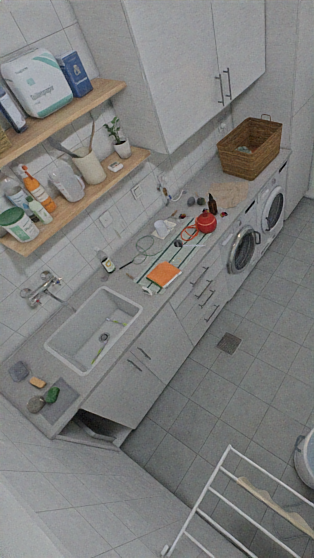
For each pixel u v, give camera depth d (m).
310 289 2.735
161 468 2.062
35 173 1.403
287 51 1.945
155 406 2.313
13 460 0.978
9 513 0.720
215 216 2.122
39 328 1.757
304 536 1.756
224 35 1.630
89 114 1.505
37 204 1.321
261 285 2.835
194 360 2.489
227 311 2.720
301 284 2.780
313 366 2.325
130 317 2.004
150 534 1.142
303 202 3.424
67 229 1.660
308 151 2.878
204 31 1.502
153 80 1.366
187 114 1.635
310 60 2.123
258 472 1.971
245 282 2.881
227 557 1.486
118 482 1.460
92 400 1.573
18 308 1.604
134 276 1.897
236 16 1.649
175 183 2.269
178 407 2.285
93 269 1.932
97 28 1.271
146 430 2.220
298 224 3.233
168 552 1.024
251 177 2.268
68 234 1.678
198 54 1.529
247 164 2.183
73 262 1.781
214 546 1.513
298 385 2.257
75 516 0.908
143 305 1.755
